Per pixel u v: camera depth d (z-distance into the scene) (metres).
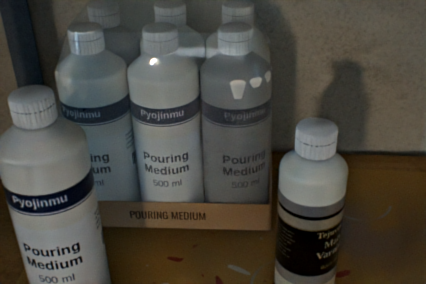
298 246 0.473
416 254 0.561
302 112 0.725
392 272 0.540
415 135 0.727
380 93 0.701
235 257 0.563
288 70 0.697
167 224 0.601
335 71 0.691
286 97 0.716
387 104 0.708
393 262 0.552
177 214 0.592
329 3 0.648
